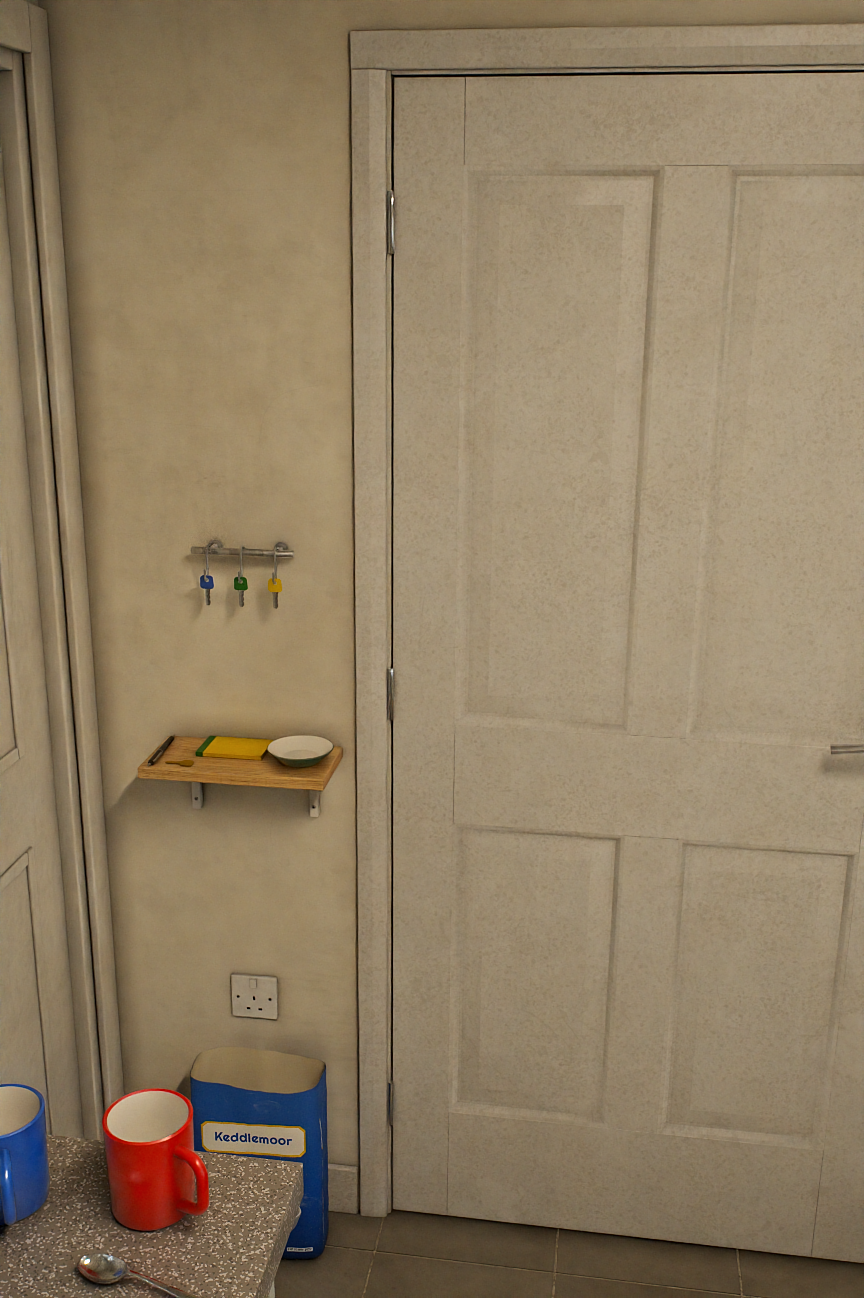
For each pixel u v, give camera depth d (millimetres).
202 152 1924
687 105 1809
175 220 1960
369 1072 2340
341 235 1929
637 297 1903
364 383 1975
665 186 1844
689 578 2004
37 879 2122
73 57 1912
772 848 2116
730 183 1832
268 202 1931
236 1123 2243
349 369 1986
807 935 2154
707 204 1843
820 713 2039
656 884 2164
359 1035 2320
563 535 2018
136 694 2203
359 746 2154
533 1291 2261
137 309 2008
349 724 2160
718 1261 2332
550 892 2202
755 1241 2341
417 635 2098
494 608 2069
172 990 2369
